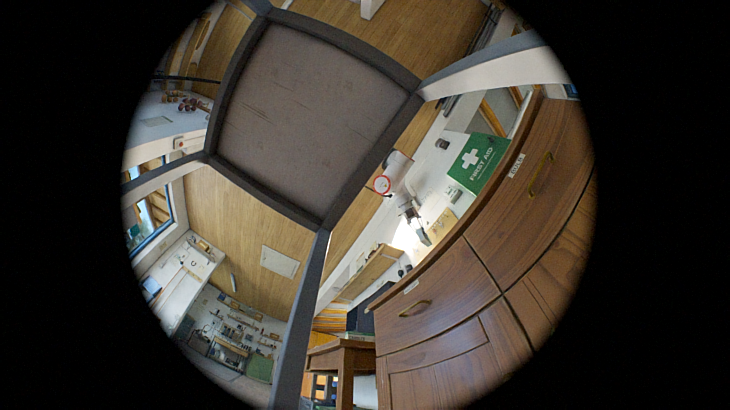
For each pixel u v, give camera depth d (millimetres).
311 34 191
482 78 87
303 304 176
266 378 2030
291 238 2433
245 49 177
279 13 150
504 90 1323
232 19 934
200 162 242
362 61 223
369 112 263
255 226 2351
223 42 1089
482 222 316
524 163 244
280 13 150
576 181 113
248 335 3124
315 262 250
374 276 1312
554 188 160
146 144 347
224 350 2230
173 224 1962
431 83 162
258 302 3727
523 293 149
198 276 1918
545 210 170
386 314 457
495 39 877
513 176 268
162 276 1289
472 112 1313
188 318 1826
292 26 176
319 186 324
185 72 937
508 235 235
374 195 2095
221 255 2643
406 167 573
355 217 2241
